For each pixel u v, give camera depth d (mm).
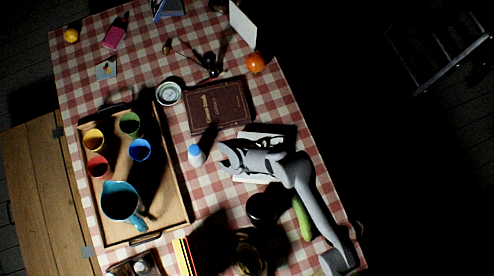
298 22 2439
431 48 2418
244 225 1297
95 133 1303
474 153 2194
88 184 1290
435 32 1831
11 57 2321
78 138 1340
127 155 1355
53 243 1538
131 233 1271
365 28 2443
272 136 1352
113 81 1451
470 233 2038
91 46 1499
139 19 1543
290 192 1337
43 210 1580
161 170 1342
